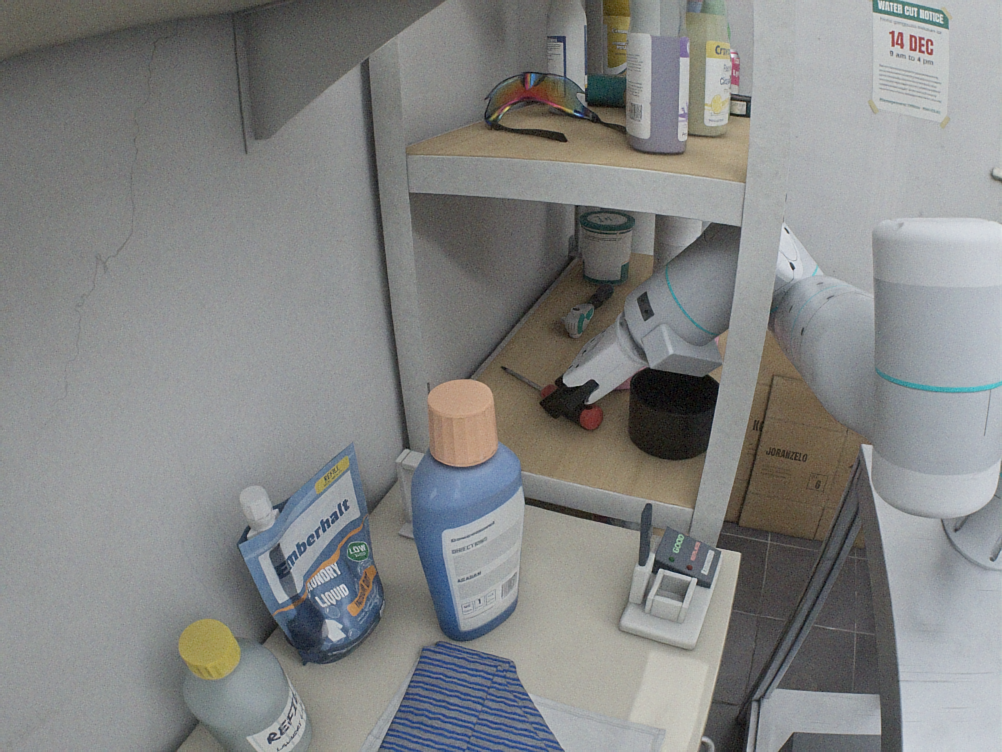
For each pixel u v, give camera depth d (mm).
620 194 532
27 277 292
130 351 387
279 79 417
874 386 363
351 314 649
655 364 642
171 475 443
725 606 585
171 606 452
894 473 321
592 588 622
